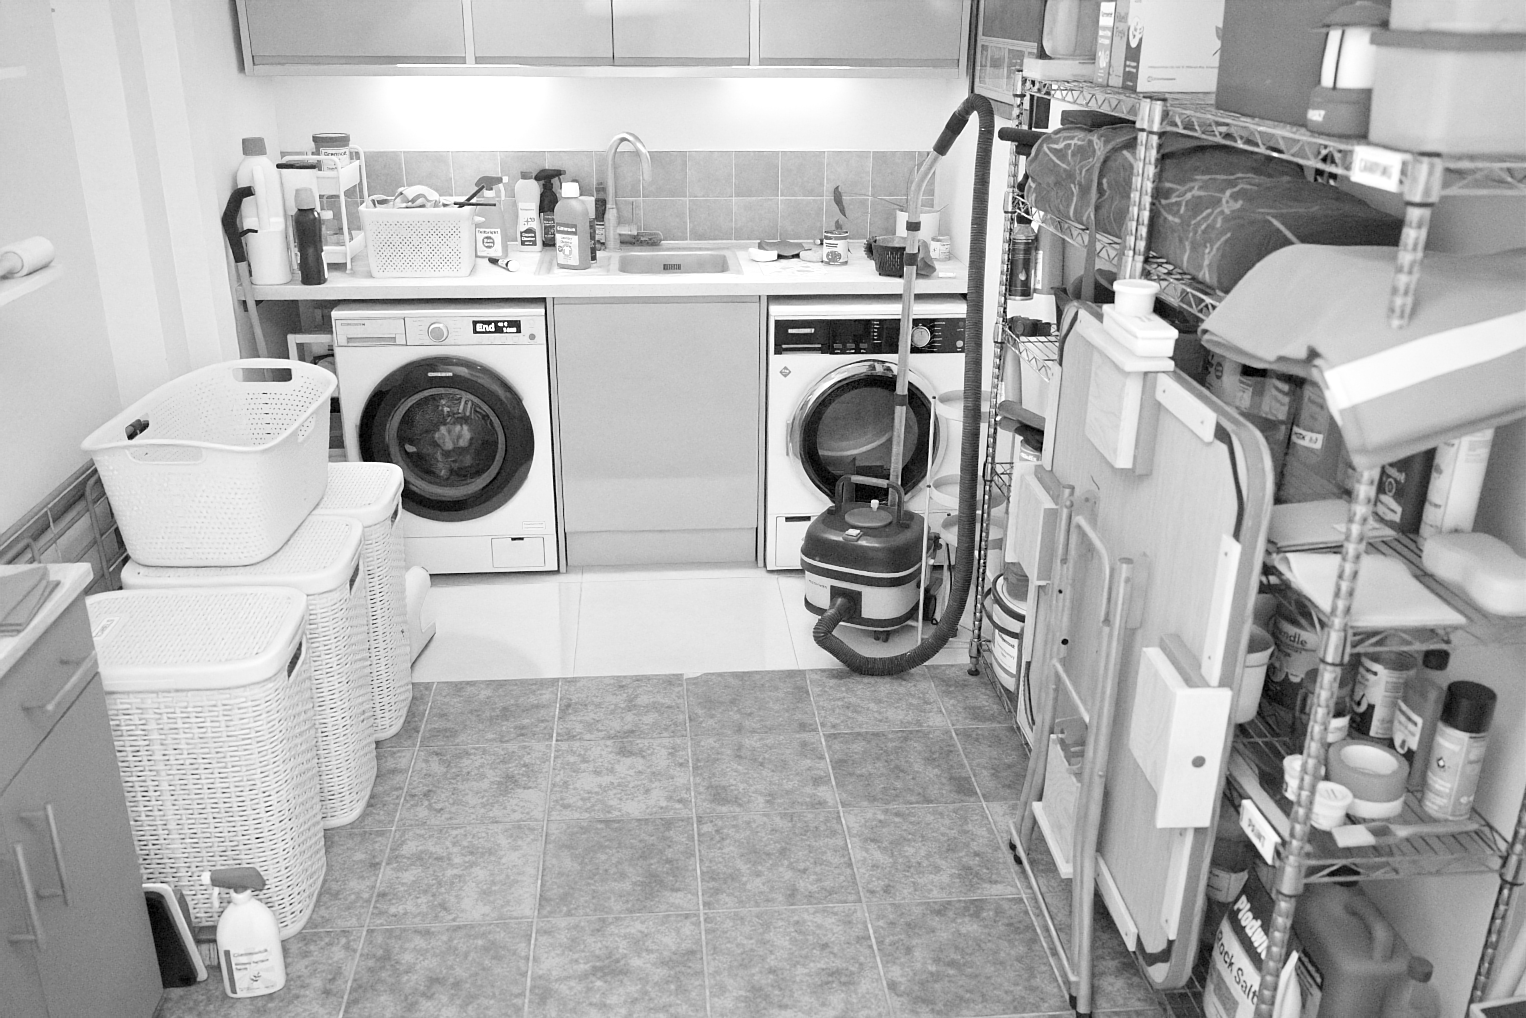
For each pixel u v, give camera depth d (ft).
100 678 6.677
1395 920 7.259
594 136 13.867
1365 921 6.627
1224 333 5.920
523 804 9.590
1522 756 6.168
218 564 8.583
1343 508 6.437
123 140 9.376
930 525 13.349
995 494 11.346
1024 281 10.172
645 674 11.438
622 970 7.973
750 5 12.386
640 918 8.422
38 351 8.716
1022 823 8.772
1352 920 6.802
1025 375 11.330
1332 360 4.909
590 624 12.322
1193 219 6.806
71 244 9.262
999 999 7.771
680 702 10.987
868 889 8.714
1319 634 5.555
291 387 9.901
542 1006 7.685
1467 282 5.265
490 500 12.802
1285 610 7.034
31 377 8.608
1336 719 6.492
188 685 7.355
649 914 8.470
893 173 14.256
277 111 13.505
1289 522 6.323
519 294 12.255
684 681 11.331
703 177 14.096
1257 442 5.695
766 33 12.490
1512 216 6.148
